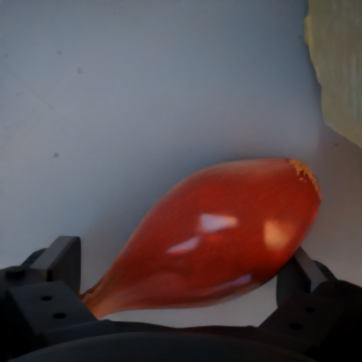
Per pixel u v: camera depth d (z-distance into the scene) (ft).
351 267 0.621
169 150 0.555
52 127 0.540
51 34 0.505
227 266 0.450
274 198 0.464
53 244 0.506
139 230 0.491
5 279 0.395
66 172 0.559
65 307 0.310
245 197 0.457
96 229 0.586
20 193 0.565
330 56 0.449
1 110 0.530
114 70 0.521
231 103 0.540
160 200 0.496
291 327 0.304
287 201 0.468
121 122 0.541
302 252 0.521
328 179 0.577
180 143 0.553
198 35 0.513
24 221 0.577
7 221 0.576
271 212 0.458
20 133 0.540
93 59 0.516
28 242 0.587
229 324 0.643
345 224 0.599
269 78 0.532
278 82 0.534
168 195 0.491
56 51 0.511
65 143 0.547
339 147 0.564
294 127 0.553
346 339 0.351
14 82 0.520
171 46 0.515
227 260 0.447
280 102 0.542
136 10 0.501
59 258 0.463
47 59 0.514
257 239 0.450
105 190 0.569
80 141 0.547
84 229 0.585
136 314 0.630
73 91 0.527
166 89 0.531
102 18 0.502
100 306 0.504
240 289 0.466
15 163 0.552
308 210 0.481
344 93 0.423
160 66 0.522
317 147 0.563
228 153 0.560
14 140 0.543
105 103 0.533
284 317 0.311
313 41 0.496
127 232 0.589
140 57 0.518
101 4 0.497
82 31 0.506
